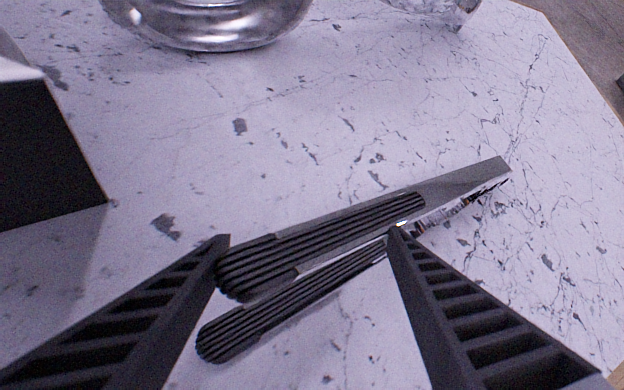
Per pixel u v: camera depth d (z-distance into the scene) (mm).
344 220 132
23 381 52
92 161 151
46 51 166
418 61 334
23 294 119
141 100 176
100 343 61
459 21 371
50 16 176
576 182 362
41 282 123
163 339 67
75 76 167
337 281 170
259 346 145
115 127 163
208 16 215
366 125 249
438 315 85
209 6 210
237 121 198
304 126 220
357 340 166
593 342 245
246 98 210
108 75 175
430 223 211
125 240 141
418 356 176
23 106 80
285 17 241
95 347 60
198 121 186
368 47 305
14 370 54
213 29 218
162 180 161
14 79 74
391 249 136
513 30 523
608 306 276
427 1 303
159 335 65
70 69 167
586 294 270
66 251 130
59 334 62
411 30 361
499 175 239
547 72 498
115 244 139
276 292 154
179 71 197
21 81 75
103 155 154
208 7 210
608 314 271
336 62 271
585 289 273
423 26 380
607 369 238
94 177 122
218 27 220
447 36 397
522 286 240
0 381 52
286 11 241
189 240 153
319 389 147
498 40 470
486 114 345
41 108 83
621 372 246
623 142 498
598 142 451
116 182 151
